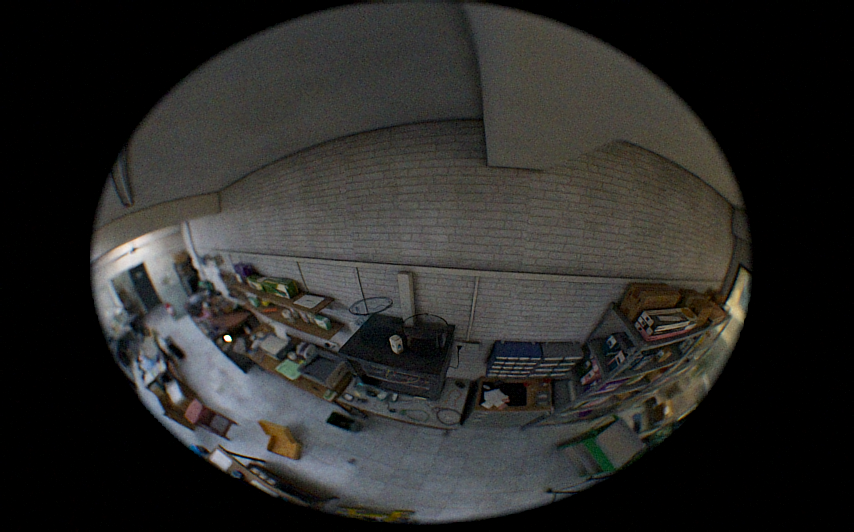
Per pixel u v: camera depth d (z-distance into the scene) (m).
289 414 1.270
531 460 0.619
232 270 1.867
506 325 1.082
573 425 0.934
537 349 1.007
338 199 1.012
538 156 0.461
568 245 0.791
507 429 1.180
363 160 0.874
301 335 1.909
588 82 0.057
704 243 0.359
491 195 0.804
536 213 0.779
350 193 0.977
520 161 0.572
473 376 1.410
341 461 0.735
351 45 0.118
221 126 0.286
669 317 0.419
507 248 0.890
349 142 0.841
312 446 0.866
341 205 1.024
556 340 1.035
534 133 0.276
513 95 0.142
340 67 0.211
